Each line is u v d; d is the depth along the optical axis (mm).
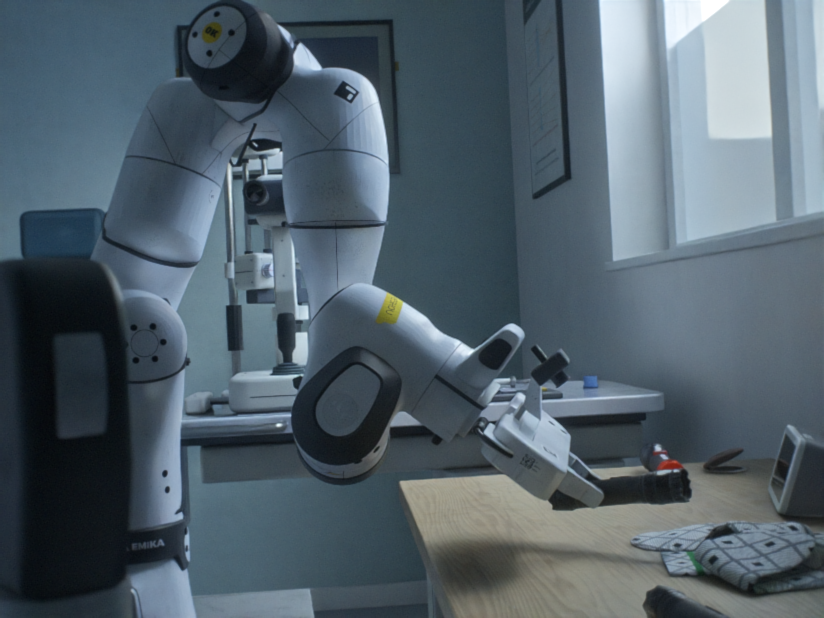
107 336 211
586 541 1007
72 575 210
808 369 1389
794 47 1705
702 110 2151
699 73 2157
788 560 822
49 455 203
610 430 1810
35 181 3381
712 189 2117
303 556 3437
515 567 918
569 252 2743
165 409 1056
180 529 1092
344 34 3463
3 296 206
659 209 2334
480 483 1385
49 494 203
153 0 3418
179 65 3405
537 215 3137
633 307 2185
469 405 962
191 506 3409
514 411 1028
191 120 1097
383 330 976
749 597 787
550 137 2831
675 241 2285
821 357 1350
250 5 1038
